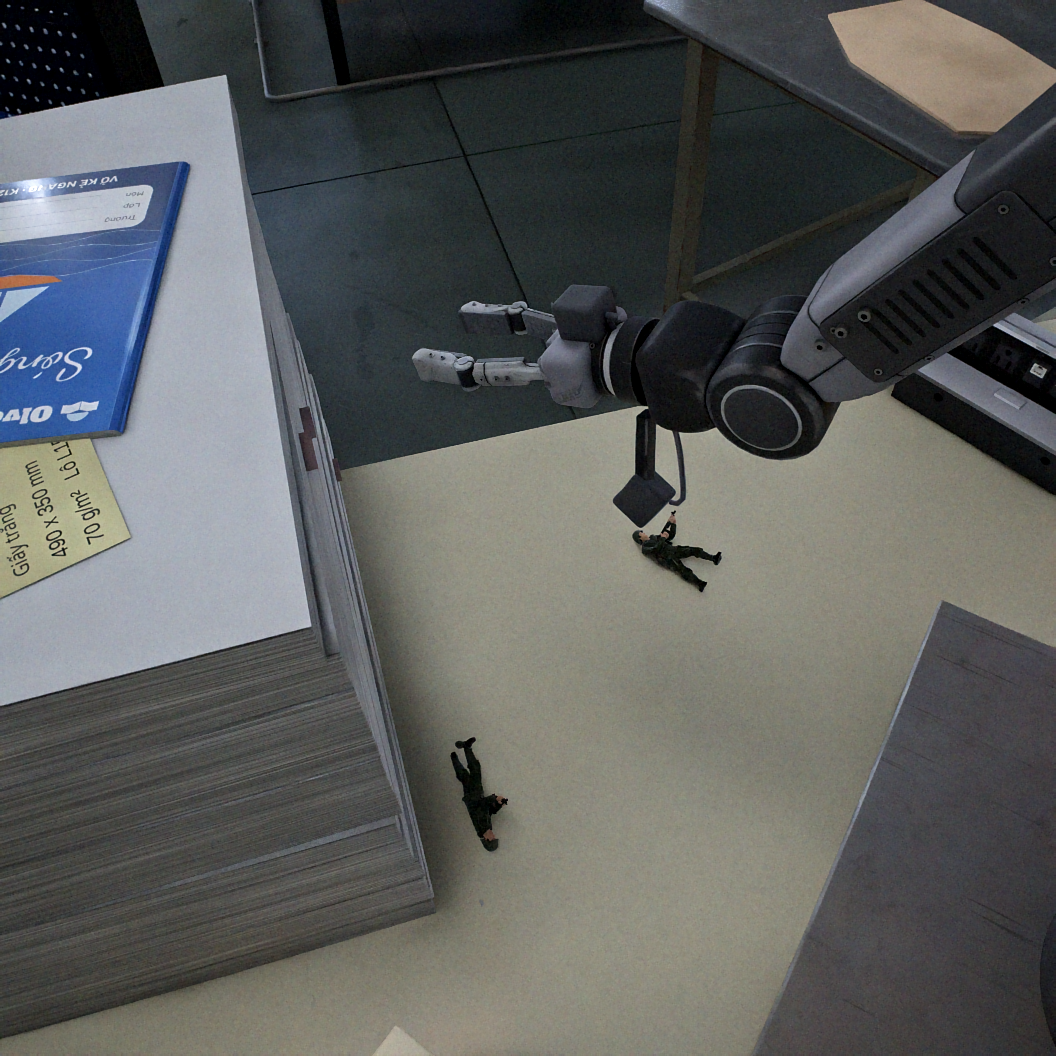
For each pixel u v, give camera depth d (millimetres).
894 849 677
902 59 1413
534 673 807
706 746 758
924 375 934
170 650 345
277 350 513
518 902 685
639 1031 626
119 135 595
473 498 935
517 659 816
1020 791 700
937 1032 598
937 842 679
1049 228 285
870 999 613
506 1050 622
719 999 637
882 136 1293
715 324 438
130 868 470
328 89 3024
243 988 652
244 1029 635
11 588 365
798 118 2865
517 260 2439
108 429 415
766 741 758
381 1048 477
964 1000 609
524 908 682
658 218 2538
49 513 389
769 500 919
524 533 905
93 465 406
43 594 364
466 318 551
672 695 788
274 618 352
